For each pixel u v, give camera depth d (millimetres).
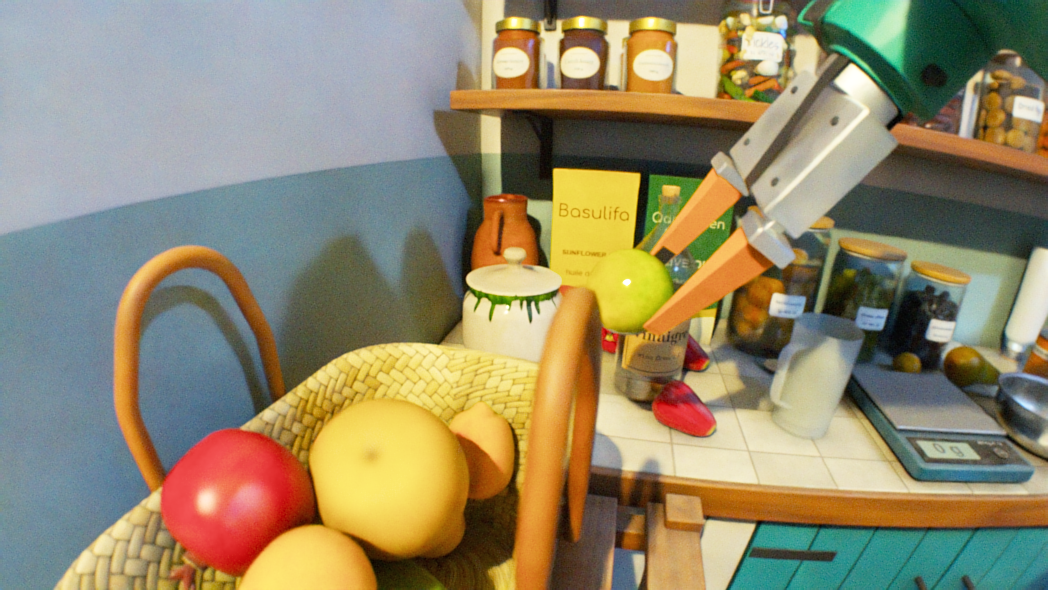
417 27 553
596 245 775
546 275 635
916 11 157
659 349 567
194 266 221
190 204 268
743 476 460
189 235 271
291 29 332
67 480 188
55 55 158
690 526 411
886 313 668
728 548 537
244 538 178
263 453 203
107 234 210
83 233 195
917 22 159
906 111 198
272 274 362
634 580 598
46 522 173
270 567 165
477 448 333
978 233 701
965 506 386
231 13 267
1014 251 687
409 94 565
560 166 819
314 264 420
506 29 603
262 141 328
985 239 700
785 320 707
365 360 368
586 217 760
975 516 387
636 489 473
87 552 157
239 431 212
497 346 589
